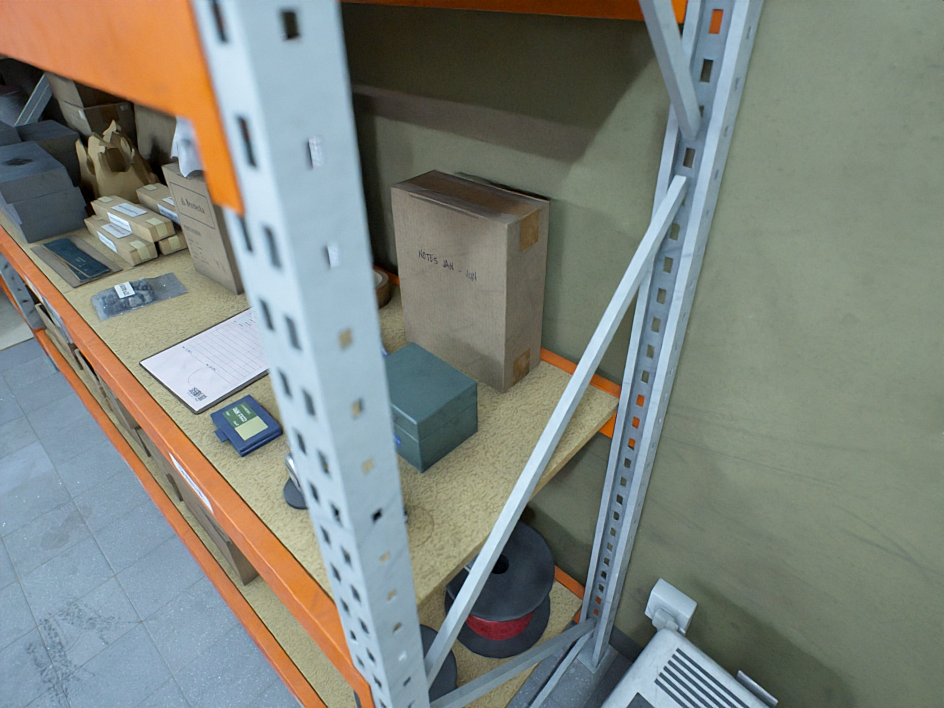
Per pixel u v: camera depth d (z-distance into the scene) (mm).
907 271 613
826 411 746
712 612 1072
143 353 1055
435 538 711
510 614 1091
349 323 303
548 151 882
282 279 278
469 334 933
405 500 761
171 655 1382
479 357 941
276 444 853
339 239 277
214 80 238
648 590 1182
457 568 684
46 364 2391
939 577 732
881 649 842
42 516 1736
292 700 1294
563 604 1262
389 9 987
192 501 1356
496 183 989
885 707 881
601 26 736
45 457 1943
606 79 763
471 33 886
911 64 536
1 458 1943
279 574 672
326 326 292
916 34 524
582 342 1009
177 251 1418
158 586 1535
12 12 419
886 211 603
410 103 1053
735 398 836
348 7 1058
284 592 680
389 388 802
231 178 262
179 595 1513
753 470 868
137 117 1873
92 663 1369
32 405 2172
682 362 876
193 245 1265
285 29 1228
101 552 1627
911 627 791
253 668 1354
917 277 609
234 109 237
